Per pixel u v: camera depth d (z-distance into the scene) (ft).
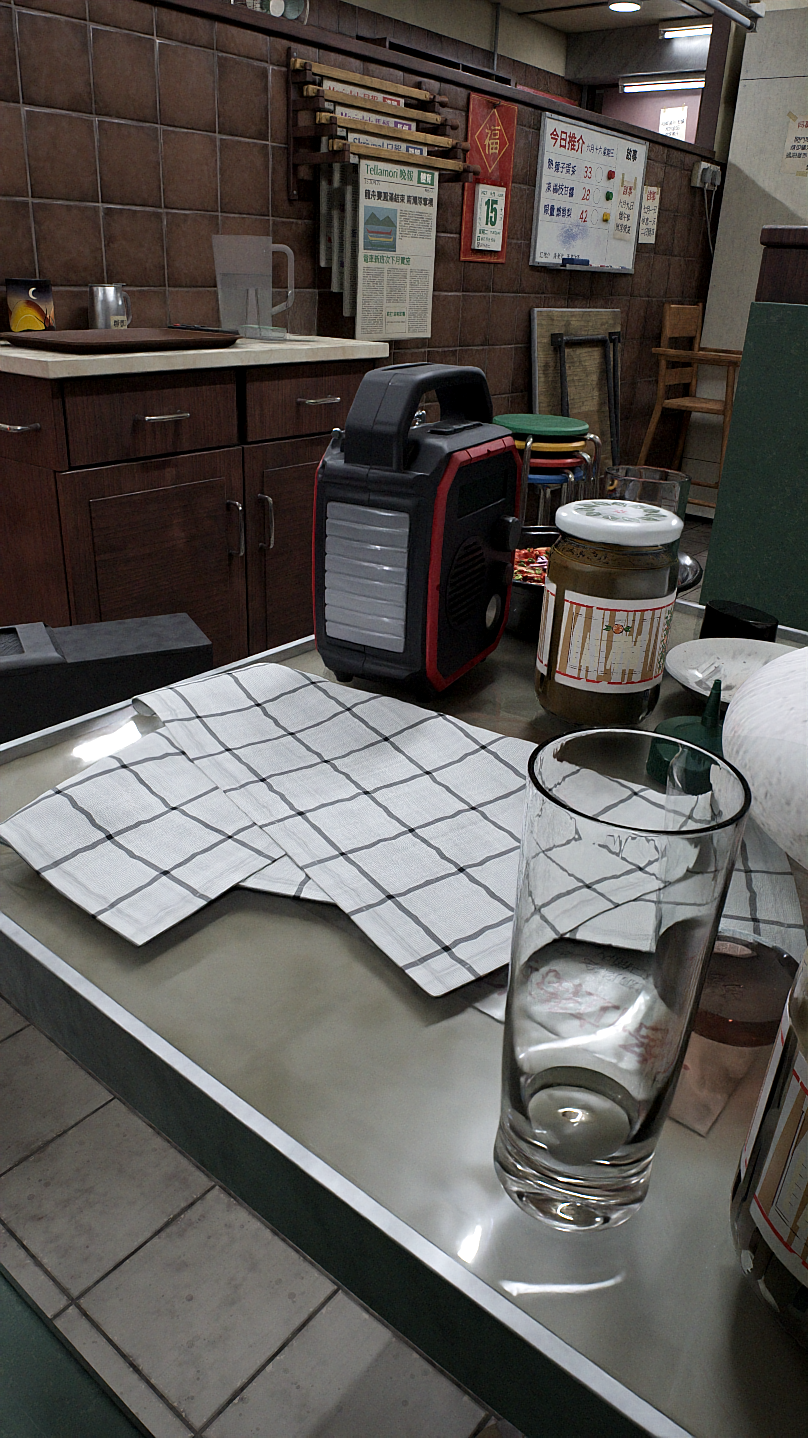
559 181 9.810
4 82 5.419
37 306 5.667
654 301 12.244
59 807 1.425
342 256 7.539
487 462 1.836
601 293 11.189
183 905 1.284
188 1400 2.962
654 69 20.519
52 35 5.539
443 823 1.495
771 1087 0.759
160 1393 2.977
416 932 1.252
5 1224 3.490
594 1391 0.738
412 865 1.389
